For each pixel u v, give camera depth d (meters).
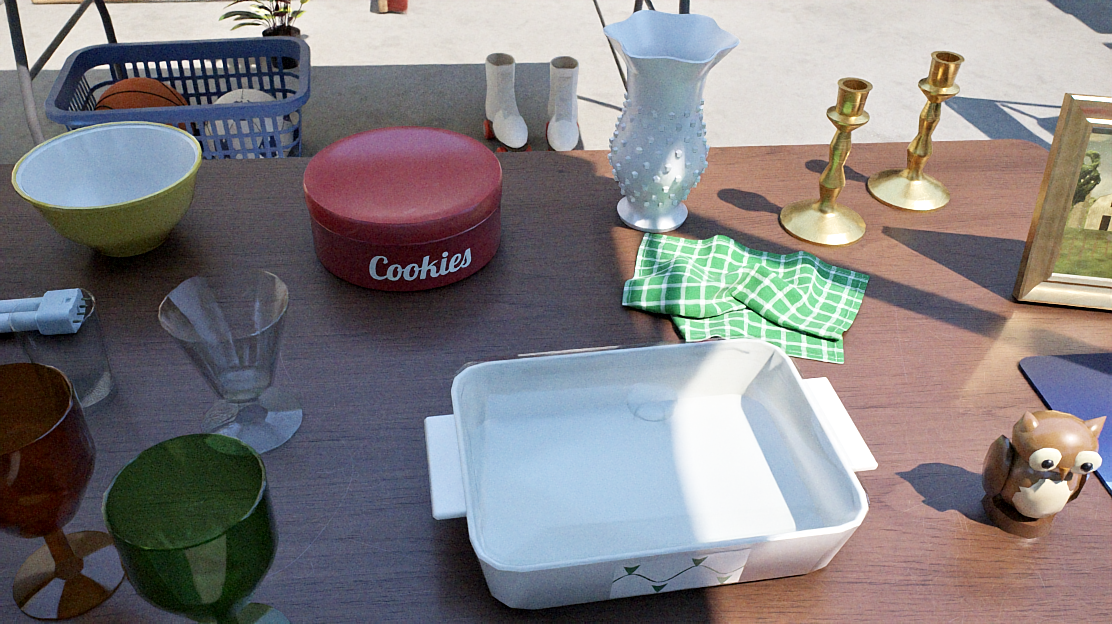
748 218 1.034
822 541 0.632
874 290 0.937
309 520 0.696
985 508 0.720
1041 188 0.895
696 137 0.948
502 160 1.119
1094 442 0.656
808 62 3.192
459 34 3.300
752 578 0.656
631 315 0.895
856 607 0.650
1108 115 0.857
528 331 0.872
